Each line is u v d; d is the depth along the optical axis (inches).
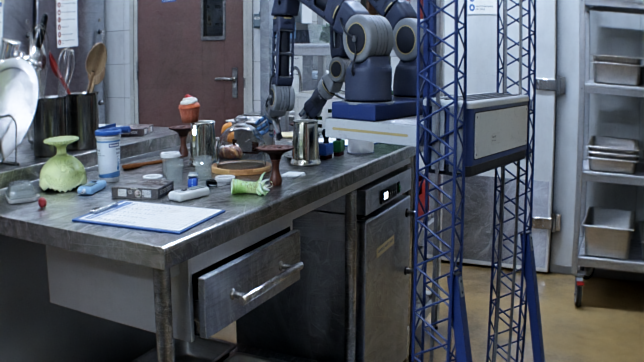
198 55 184.48
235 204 71.49
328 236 101.70
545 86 168.85
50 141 77.52
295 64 171.41
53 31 175.18
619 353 126.36
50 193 76.78
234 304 65.26
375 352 105.87
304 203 79.25
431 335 75.83
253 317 109.20
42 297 84.05
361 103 79.68
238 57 179.08
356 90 80.20
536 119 171.37
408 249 117.47
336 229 101.00
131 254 57.97
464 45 69.34
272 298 107.21
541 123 170.92
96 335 93.96
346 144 111.74
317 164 93.87
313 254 103.14
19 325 80.31
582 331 138.35
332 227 101.24
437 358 129.52
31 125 92.29
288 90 90.64
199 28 183.36
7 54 87.10
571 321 144.02
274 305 107.20
